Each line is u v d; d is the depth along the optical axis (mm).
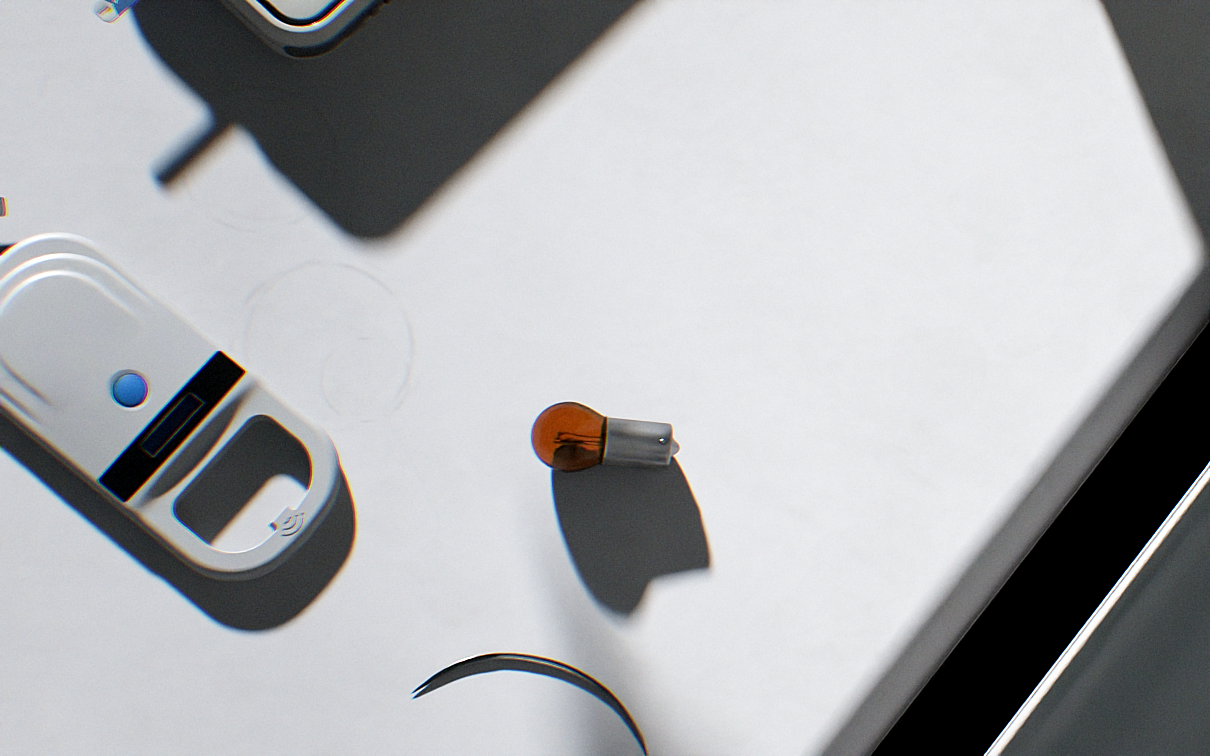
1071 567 1811
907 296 1204
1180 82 1237
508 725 1148
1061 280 1213
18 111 1175
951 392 1198
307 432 1154
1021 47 1232
